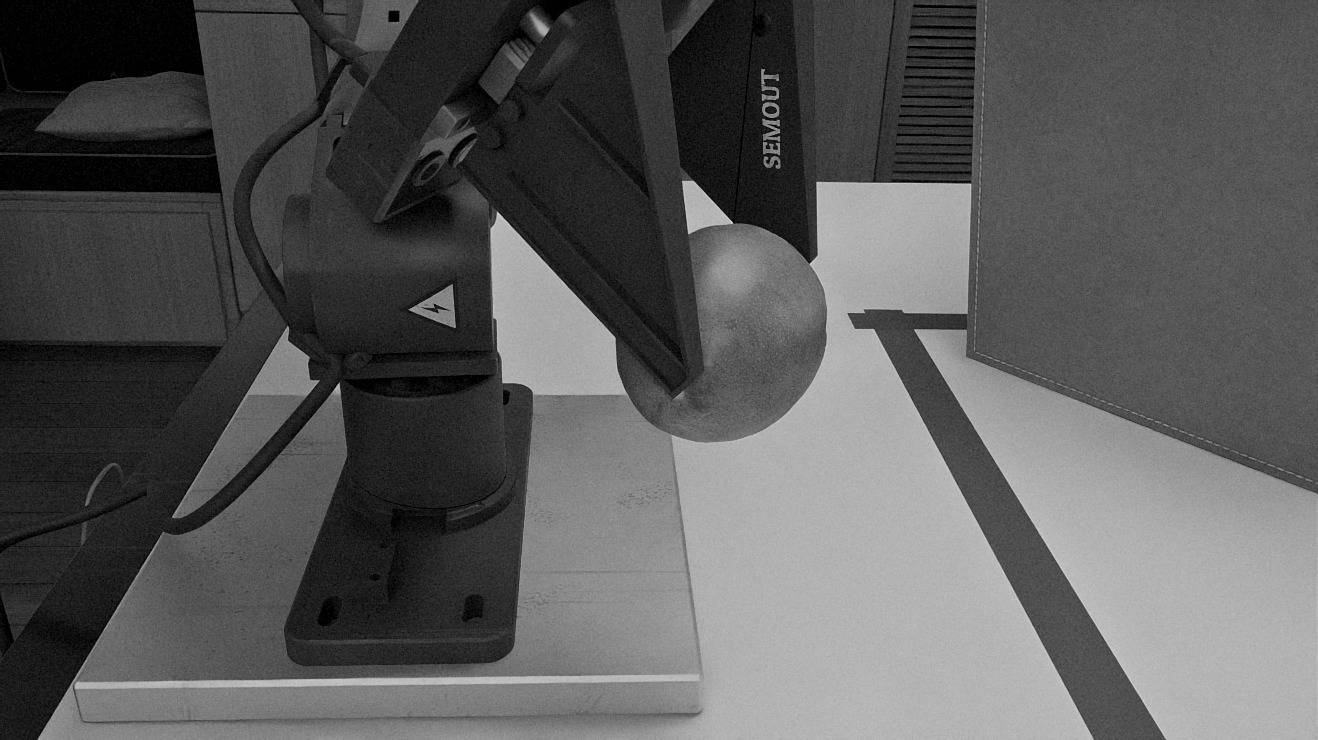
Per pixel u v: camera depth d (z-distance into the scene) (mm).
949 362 628
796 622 418
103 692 357
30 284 2424
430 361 400
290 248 358
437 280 357
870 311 692
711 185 336
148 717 362
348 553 405
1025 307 592
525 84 256
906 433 552
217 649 372
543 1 255
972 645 409
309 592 384
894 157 2656
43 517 1896
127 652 369
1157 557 462
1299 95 456
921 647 407
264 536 431
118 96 2382
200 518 374
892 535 472
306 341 377
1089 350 572
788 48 305
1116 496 504
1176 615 427
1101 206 539
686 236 259
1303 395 498
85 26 2633
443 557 404
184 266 2417
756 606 426
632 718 371
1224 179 490
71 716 366
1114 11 501
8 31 2639
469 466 416
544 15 254
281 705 362
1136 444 548
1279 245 483
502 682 363
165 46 2662
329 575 393
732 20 309
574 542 432
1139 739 368
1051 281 575
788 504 491
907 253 789
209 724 364
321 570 396
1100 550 465
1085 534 476
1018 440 548
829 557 456
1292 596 440
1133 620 424
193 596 397
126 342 2511
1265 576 451
